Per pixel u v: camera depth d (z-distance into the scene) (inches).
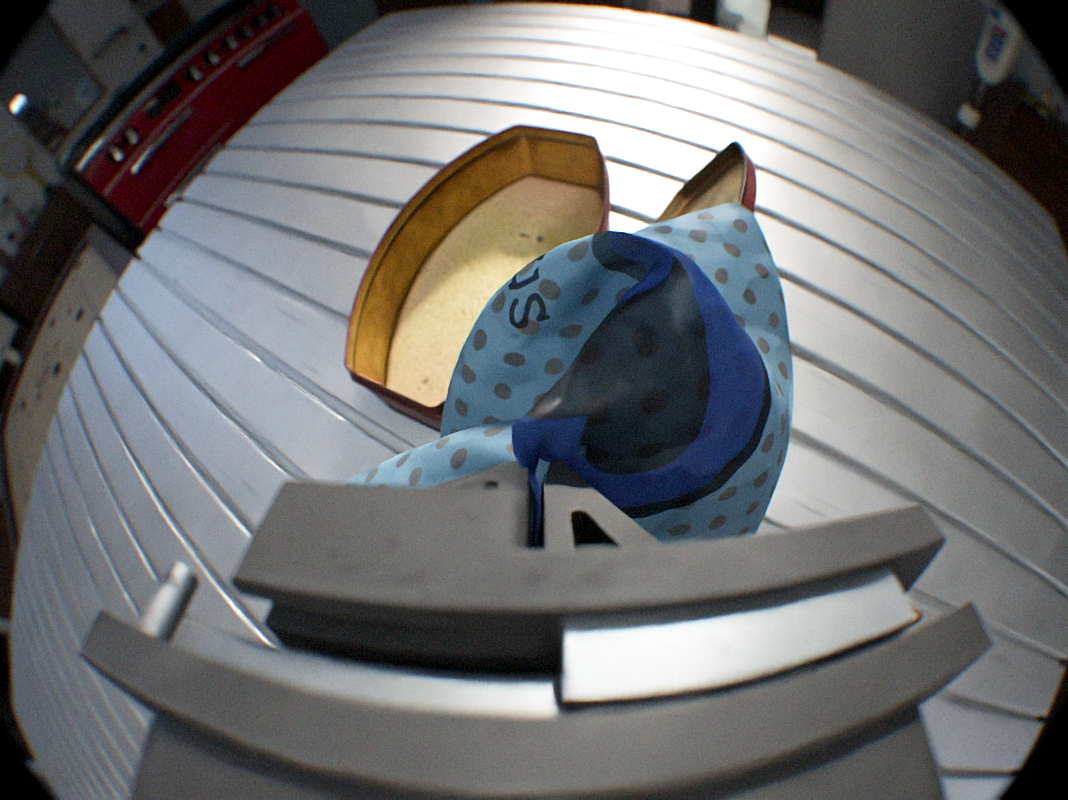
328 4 68.59
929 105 33.82
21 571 12.18
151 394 13.44
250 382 12.43
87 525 11.97
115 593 10.56
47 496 13.38
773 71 14.65
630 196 12.47
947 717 5.17
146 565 10.76
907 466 8.22
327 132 17.39
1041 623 4.77
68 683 9.15
